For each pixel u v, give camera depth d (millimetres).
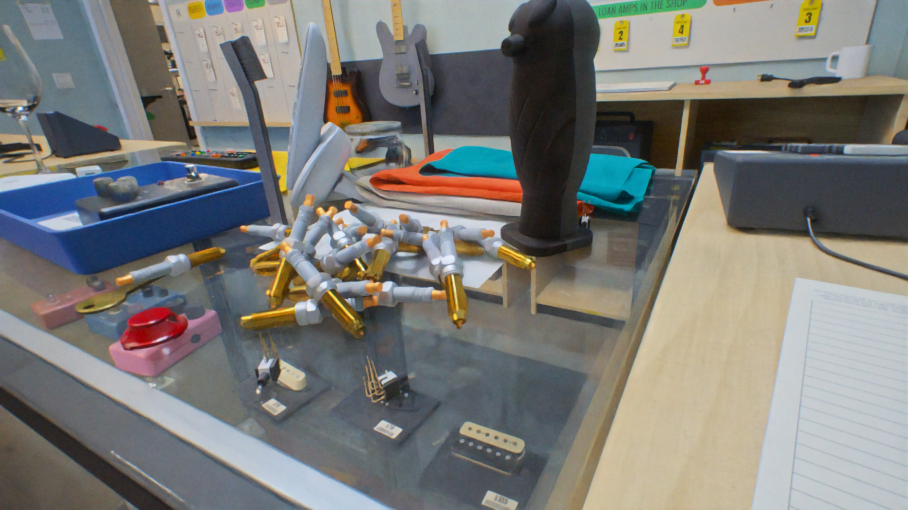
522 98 309
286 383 599
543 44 287
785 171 327
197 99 3405
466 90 2305
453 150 551
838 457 150
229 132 3388
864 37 1531
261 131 394
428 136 616
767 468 148
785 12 1605
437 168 481
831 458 150
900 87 1228
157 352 646
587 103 299
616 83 1964
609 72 1962
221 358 1277
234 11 2898
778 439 159
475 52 2210
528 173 329
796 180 326
